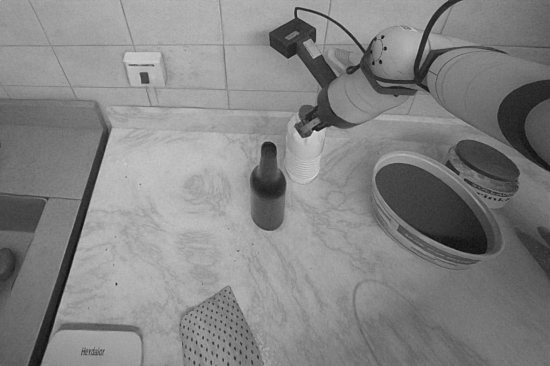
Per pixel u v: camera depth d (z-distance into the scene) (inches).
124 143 38.72
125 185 35.25
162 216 32.58
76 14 31.39
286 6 27.69
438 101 14.21
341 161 33.88
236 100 35.53
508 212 30.41
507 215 30.28
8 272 38.51
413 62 15.92
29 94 39.92
